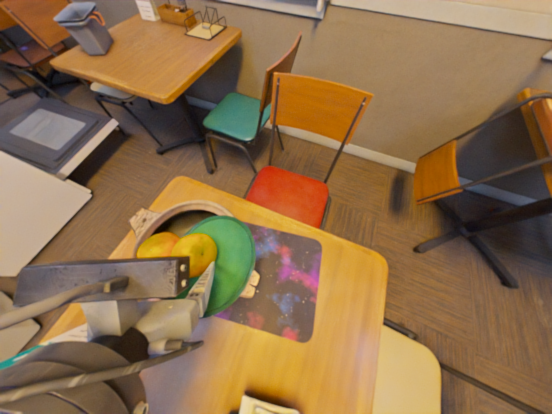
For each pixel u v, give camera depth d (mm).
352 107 623
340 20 883
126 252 448
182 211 394
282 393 332
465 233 1158
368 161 1528
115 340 135
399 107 1106
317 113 691
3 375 89
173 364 350
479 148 1121
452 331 983
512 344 958
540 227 1262
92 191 1379
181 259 144
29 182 1009
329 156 1551
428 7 740
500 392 458
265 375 343
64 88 1982
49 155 1149
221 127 1059
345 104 627
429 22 777
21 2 966
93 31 821
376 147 1414
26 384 85
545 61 741
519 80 814
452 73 883
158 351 149
